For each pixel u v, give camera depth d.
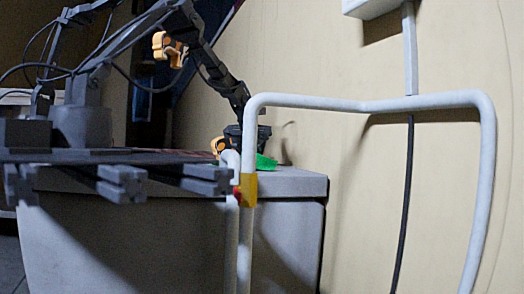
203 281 0.816
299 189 0.875
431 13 0.535
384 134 0.687
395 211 0.636
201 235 0.813
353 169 0.799
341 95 0.868
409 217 0.592
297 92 1.152
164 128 11.491
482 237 0.388
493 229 0.390
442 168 0.518
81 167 0.515
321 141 0.969
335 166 0.885
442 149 0.521
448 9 0.489
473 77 0.448
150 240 0.782
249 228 0.649
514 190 0.284
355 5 0.661
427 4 0.543
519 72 0.276
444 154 0.515
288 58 1.243
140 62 7.527
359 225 0.757
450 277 0.463
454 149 0.492
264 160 0.931
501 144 0.391
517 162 0.283
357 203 0.773
